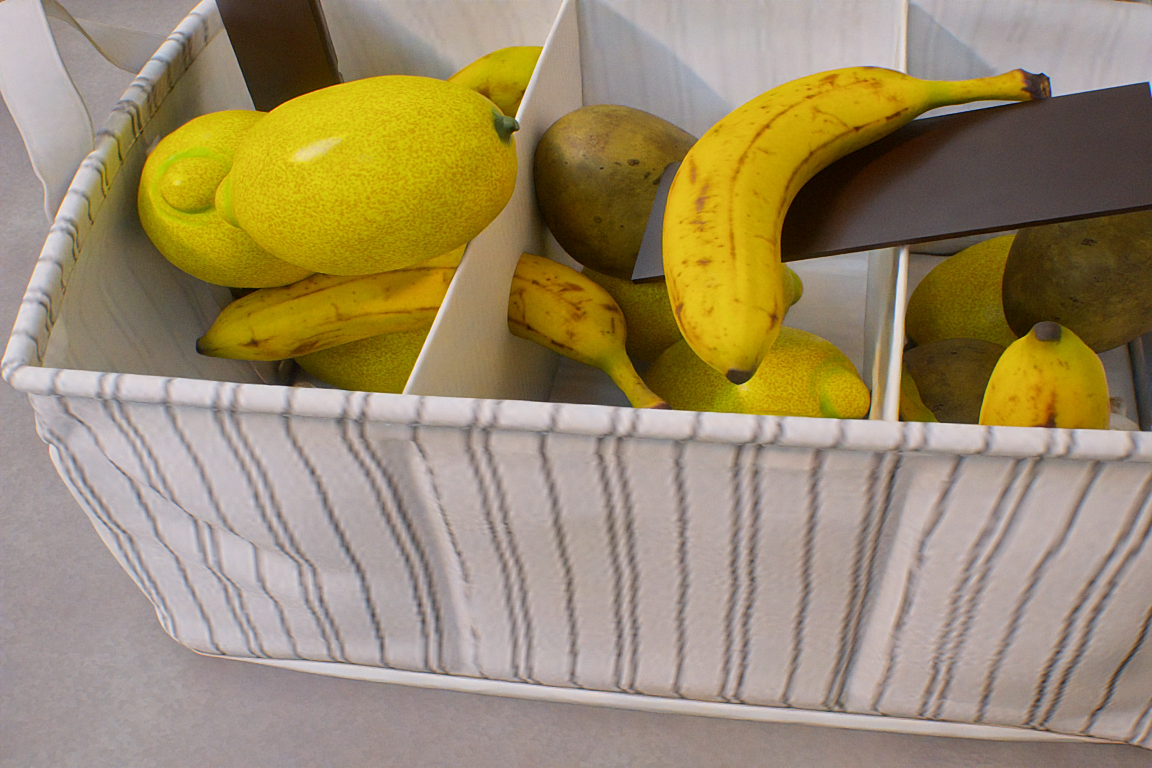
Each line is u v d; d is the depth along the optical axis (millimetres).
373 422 388
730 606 452
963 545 390
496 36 612
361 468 409
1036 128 448
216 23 544
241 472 416
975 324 566
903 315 420
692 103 625
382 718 520
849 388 528
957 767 491
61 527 594
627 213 520
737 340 400
